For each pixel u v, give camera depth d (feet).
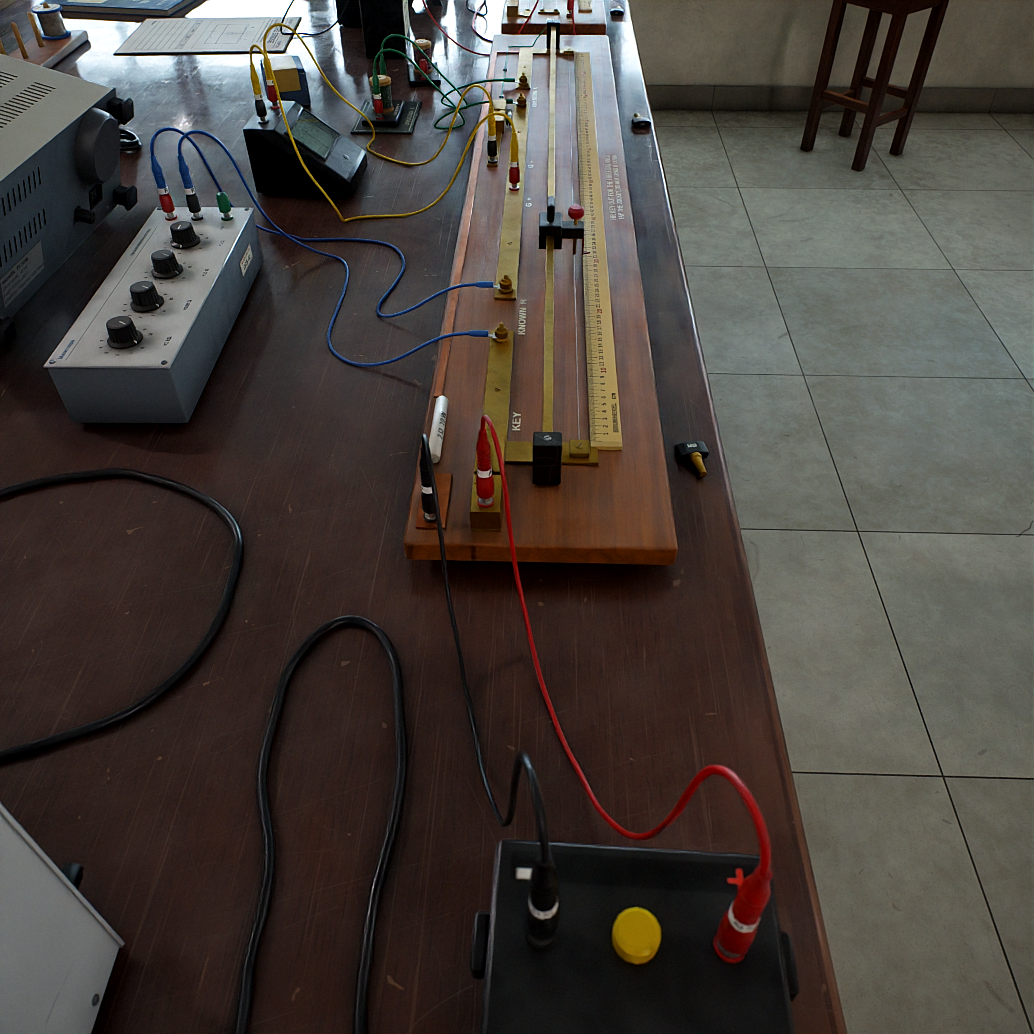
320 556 2.156
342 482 2.353
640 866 1.152
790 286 8.821
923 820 4.723
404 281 3.128
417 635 1.979
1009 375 7.701
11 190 2.690
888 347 8.023
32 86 3.050
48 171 2.884
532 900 0.996
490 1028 1.015
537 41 4.809
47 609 2.036
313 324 2.923
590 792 1.643
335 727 1.807
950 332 8.203
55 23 4.987
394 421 2.544
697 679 1.891
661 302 3.020
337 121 4.241
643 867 1.151
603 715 1.826
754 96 12.200
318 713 1.831
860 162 10.744
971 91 12.064
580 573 2.114
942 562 6.089
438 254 3.272
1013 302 8.589
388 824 1.635
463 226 3.194
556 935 1.084
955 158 11.125
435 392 2.459
